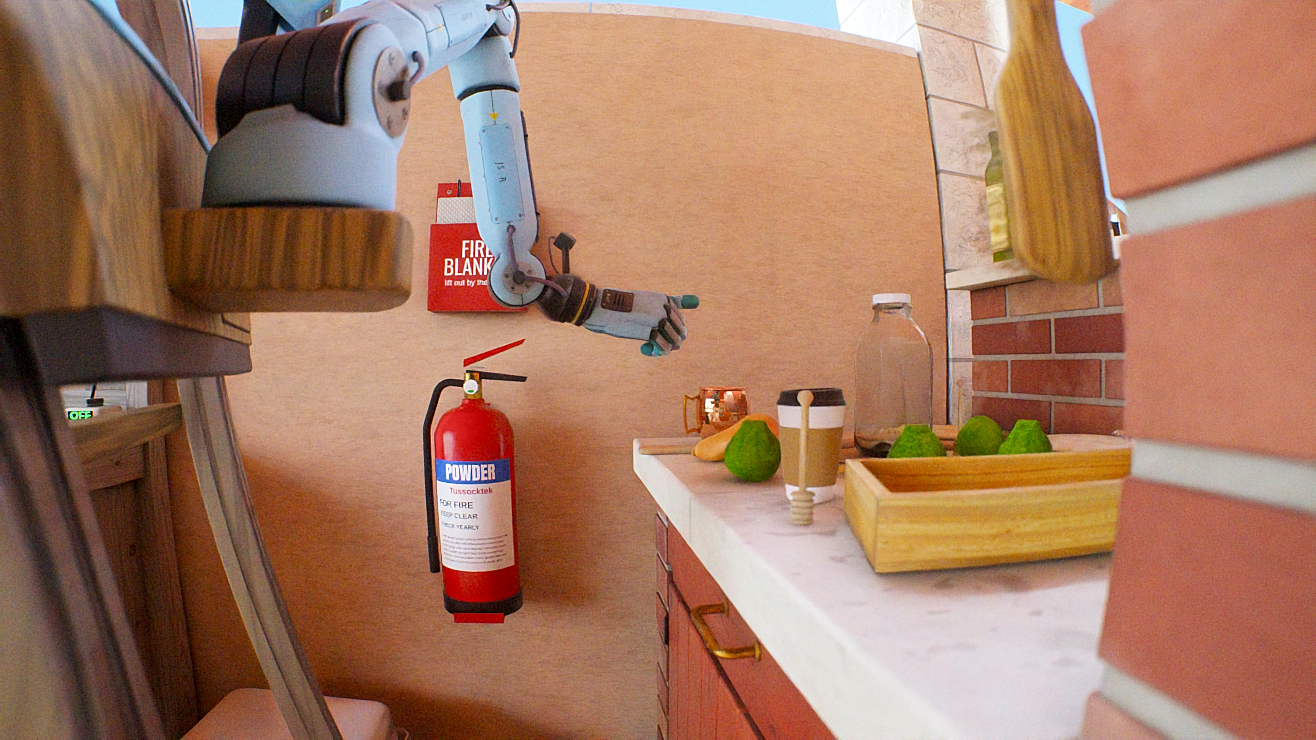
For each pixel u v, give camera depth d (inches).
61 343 7.02
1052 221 9.18
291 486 44.00
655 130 48.77
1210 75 4.53
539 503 47.43
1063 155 9.25
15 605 6.80
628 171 48.43
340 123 12.92
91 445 12.17
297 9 20.82
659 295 31.86
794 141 50.77
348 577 44.78
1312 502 4.06
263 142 11.65
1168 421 5.20
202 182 14.73
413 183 45.59
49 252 6.85
